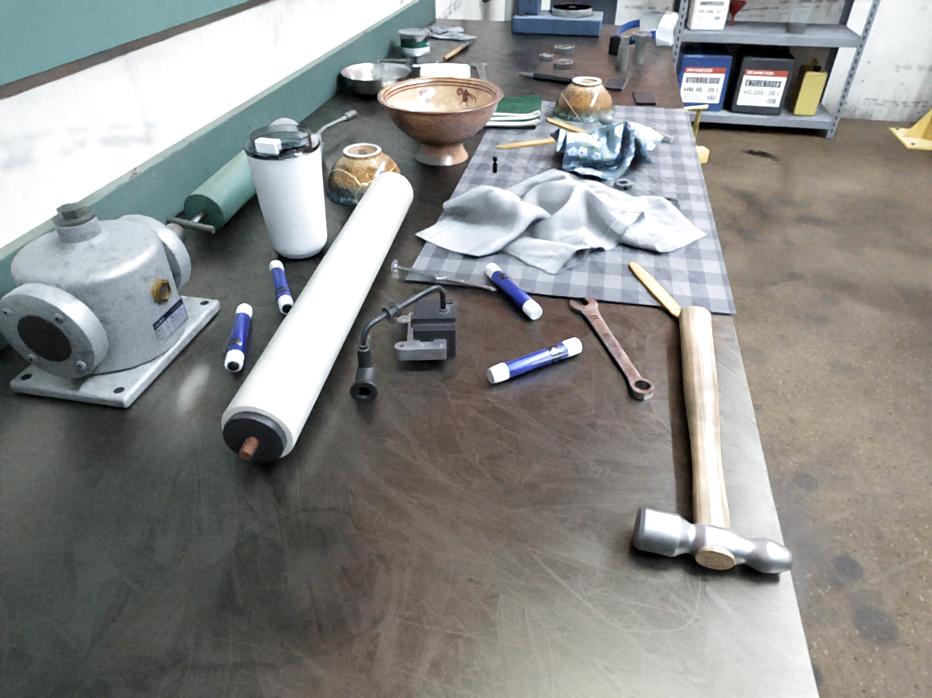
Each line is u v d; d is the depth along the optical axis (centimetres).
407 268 75.2
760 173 333.3
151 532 46.5
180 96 90.3
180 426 55.3
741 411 56.8
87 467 51.5
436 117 94.4
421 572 43.8
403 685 37.7
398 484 50.1
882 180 325.6
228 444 50.4
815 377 199.3
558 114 123.4
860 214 293.5
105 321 56.0
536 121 116.3
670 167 102.9
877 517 156.1
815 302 233.8
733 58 399.9
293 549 45.3
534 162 104.7
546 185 84.7
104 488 49.8
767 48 368.7
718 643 39.8
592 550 45.2
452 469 51.3
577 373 61.1
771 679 38.0
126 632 40.4
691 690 37.5
